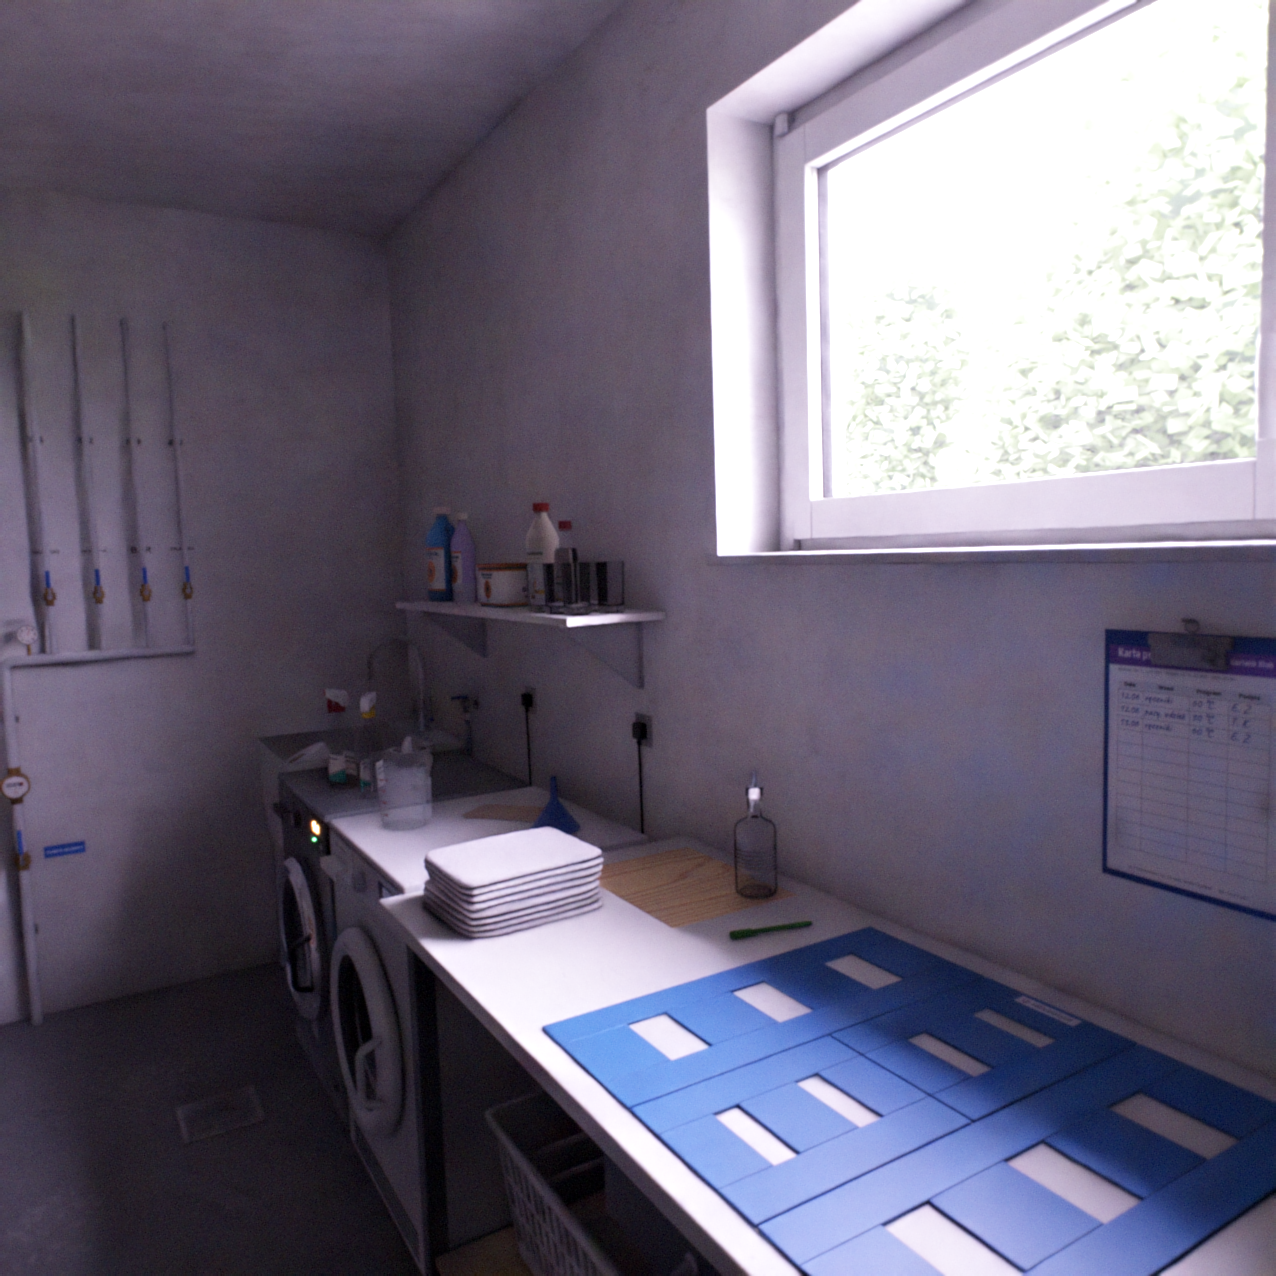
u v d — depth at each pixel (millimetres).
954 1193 945
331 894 2465
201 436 3414
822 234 1931
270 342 3510
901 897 1635
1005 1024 1281
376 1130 2069
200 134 2760
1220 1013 1187
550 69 2457
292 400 3561
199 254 3375
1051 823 1373
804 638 1797
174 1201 2289
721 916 1690
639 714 2334
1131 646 1242
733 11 1837
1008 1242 876
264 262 3484
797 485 1994
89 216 3201
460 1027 1975
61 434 3199
